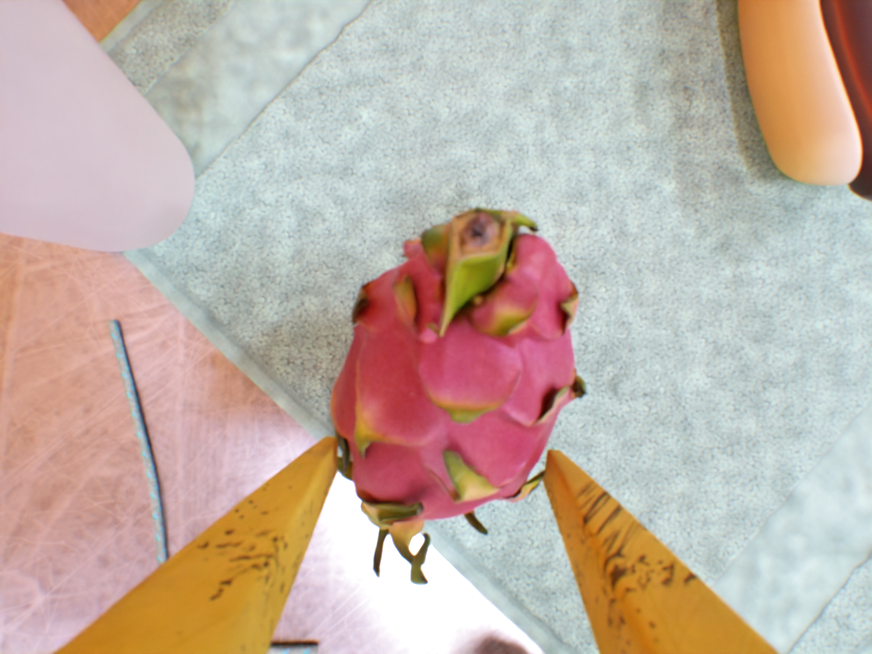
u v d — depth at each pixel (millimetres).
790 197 210
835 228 210
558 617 196
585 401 202
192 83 205
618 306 204
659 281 206
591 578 108
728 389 204
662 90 211
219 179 202
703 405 204
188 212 200
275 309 200
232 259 200
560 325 119
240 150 203
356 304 130
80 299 202
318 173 204
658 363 204
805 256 209
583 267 205
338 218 203
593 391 202
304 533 120
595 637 103
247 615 84
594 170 208
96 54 135
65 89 119
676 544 200
